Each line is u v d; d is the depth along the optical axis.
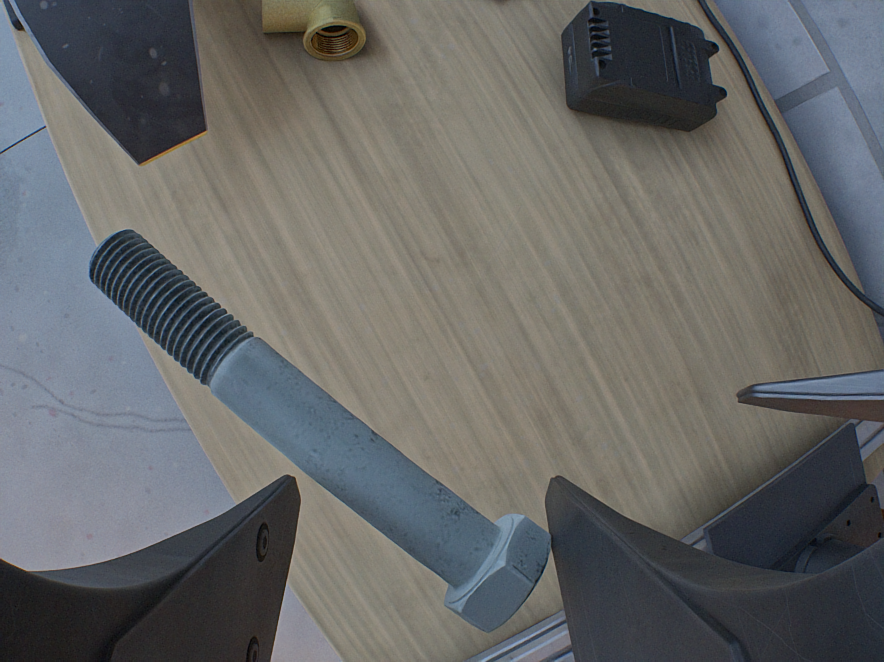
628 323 0.446
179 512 1.122
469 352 0.411
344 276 0.393
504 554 0.132
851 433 0.460
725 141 0.493
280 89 0.392
